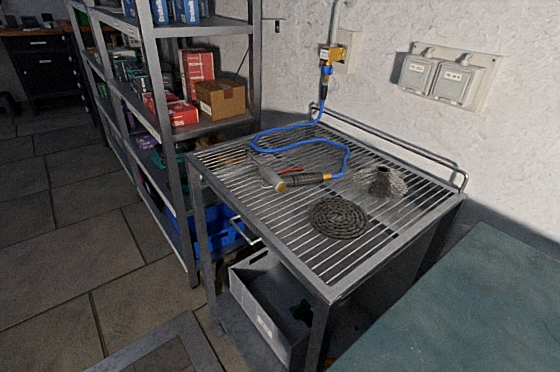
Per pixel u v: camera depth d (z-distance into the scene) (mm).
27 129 2909
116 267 1565
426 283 479
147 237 1760
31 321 1299
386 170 745
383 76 872
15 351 1193
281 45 1211
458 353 387
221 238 1518
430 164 850
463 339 403
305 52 1117
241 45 1436
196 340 1260
